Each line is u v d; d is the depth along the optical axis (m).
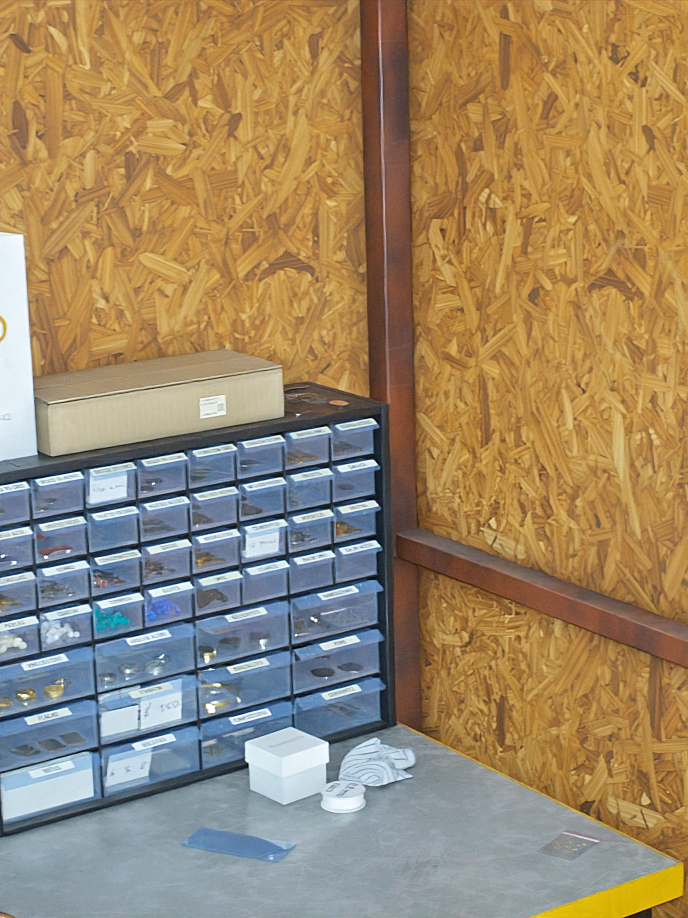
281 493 2.237
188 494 2.164
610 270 2.132
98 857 2.049
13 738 2.188
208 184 2.288
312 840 2.073
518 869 1.996
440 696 2.514
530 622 2.341
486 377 2.335
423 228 2.389
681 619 2.127
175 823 2.122
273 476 2.245
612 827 2.277
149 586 2.268
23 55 2.136
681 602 2.123
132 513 2.116
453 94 2.302
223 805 2.163
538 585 2.260
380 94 2.348
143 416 2.125
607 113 2.097
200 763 2.237
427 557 2.425
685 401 2.070
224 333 2.336
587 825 2.089
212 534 2.187
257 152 2.316
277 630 2.291
